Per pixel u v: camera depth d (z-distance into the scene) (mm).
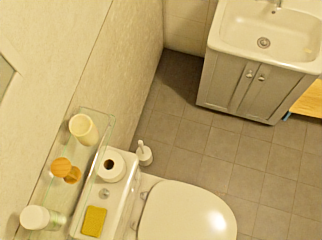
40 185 1029
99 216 1342
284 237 2080
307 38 1690
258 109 2062
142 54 1886
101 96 1374
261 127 2305
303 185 2178
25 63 717
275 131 2295
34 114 883
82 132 1003
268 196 2160
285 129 2299
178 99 2379
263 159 2236
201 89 2020
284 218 2116
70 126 1003
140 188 1779
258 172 2209
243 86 1835
